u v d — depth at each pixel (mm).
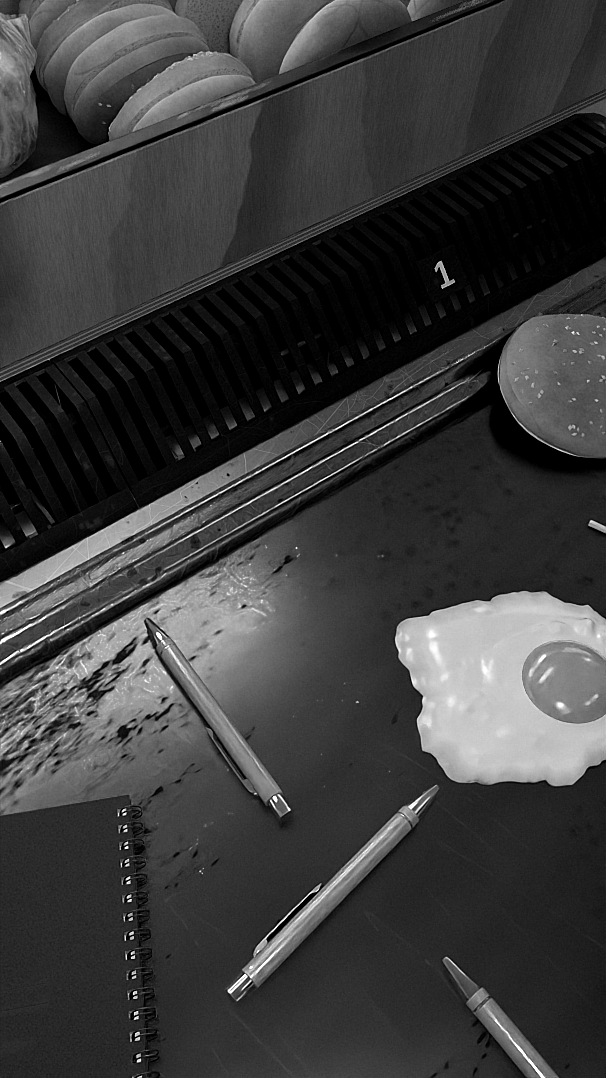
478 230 753
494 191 752
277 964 463
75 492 577
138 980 458
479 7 708
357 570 599
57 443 635
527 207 695
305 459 626
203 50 703
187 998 462
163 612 583
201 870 496
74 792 519
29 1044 444
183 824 510
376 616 581
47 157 762
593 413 633
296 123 679
